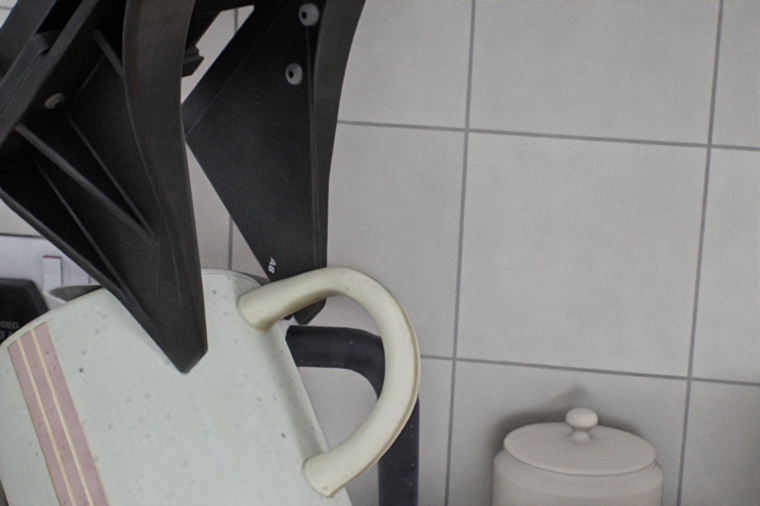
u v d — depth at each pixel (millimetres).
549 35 1071
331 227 1119
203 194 1128
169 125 439
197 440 460
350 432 1147
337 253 1122
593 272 1099
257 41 490
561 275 1102
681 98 1067
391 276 1120
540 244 1100
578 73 1074
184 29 429
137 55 421
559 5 1067
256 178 501
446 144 1096
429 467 1143
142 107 430
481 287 1112
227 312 486
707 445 1111
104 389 465
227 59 501
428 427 1138
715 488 1116
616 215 1089
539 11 1069
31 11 452
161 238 454
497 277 1109
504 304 1112
